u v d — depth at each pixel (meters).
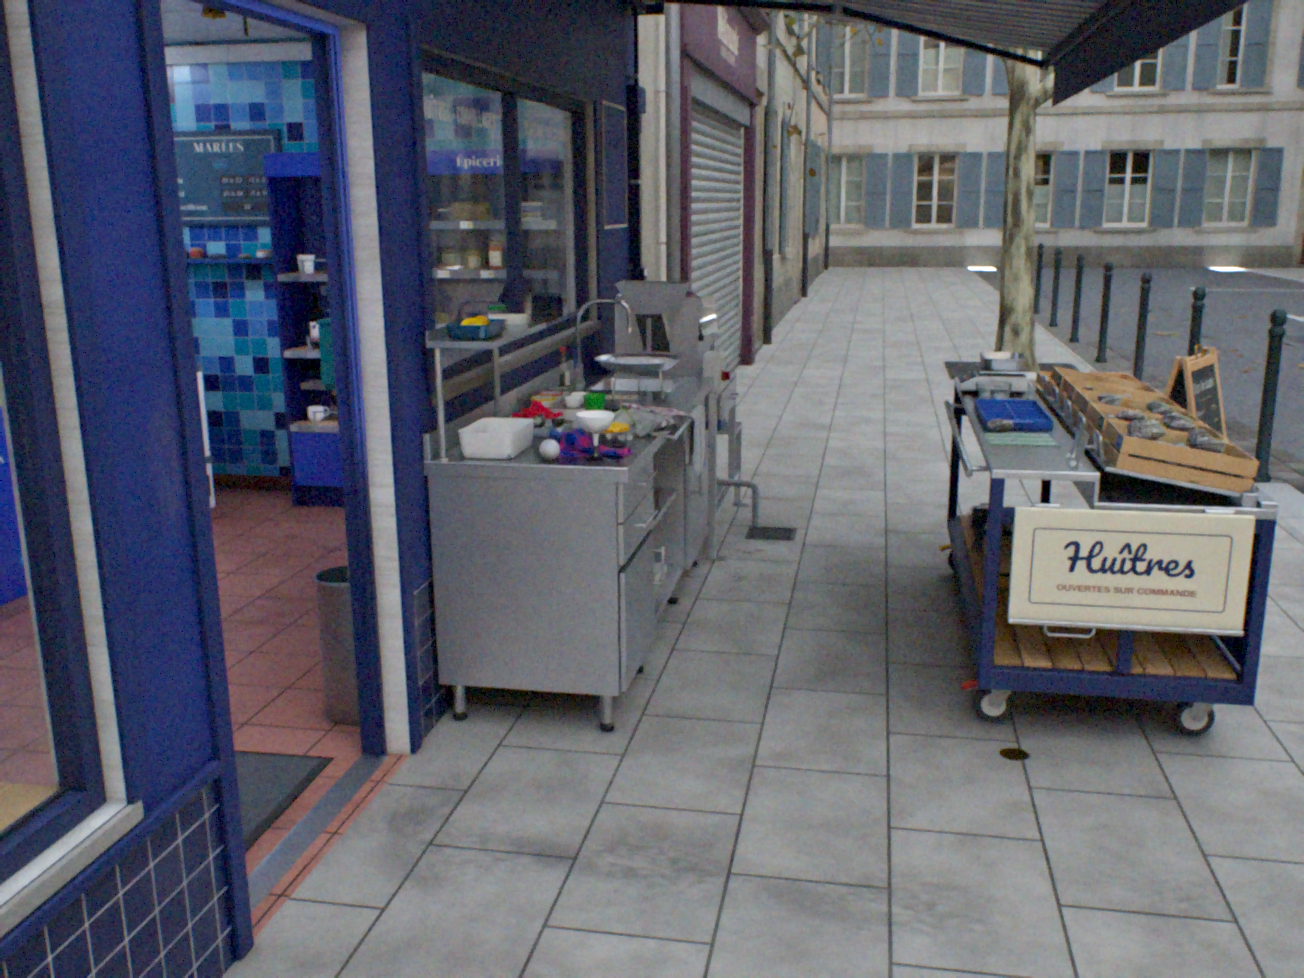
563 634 3.726
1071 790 3.410
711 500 5.556
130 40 2.183
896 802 3.351
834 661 4.378
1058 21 5.124
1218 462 3.442
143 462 2.269
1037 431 4.109
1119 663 3.602
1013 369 4.860
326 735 3.806
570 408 4.587
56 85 1.970
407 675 3.604
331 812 3.316
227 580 5.385
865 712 3.941
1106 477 3.818
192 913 2.495
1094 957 2.660
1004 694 3.819
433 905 2.880
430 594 3.785
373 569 3.525
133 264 2.217
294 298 6.570
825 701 4.030
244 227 6.715
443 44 3.678
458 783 3.483
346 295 3.313
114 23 2.137
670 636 4.644
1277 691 4.078
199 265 6.821
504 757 3.644
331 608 3.792
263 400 6.946
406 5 3.425
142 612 2.284
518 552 3.689
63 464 2.108
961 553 4.885
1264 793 3.383
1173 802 3.338
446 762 3.615
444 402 3.846
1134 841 3.138
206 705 2.518
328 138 3.229
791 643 4.559
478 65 4.129
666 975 2.612
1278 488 6.907
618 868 3.032
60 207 1.993
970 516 5.398
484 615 3.762
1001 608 4.185
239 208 6.683
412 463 3.597
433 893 2.930
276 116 6.527
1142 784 3.441
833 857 3.074
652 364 4.597
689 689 4.139
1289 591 5.107
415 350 3.588
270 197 6.278
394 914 2.845
